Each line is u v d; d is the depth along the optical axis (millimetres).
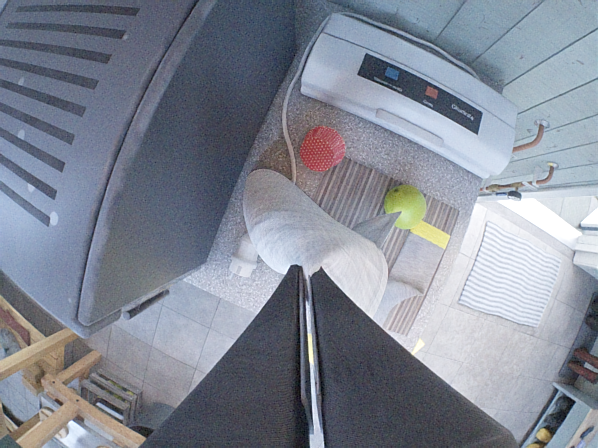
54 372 1155
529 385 1361
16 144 156
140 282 230
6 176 158
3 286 1396
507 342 1356
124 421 1162
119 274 189
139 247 209
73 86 155
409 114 388
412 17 414
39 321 1395
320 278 93
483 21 334
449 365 1363
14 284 1393
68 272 158
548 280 1338
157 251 247
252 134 410
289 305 80
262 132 453
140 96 157
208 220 372
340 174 450
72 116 156
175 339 1379
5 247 159
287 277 96
